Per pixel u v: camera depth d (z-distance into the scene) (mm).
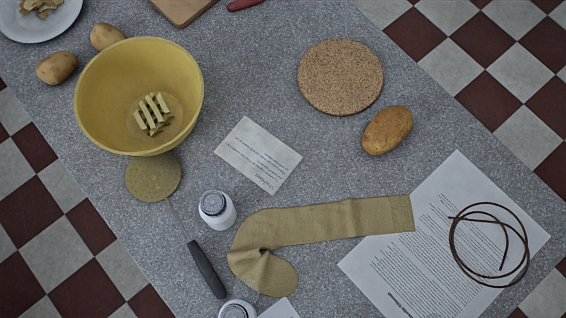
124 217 882
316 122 940
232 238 867
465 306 823
